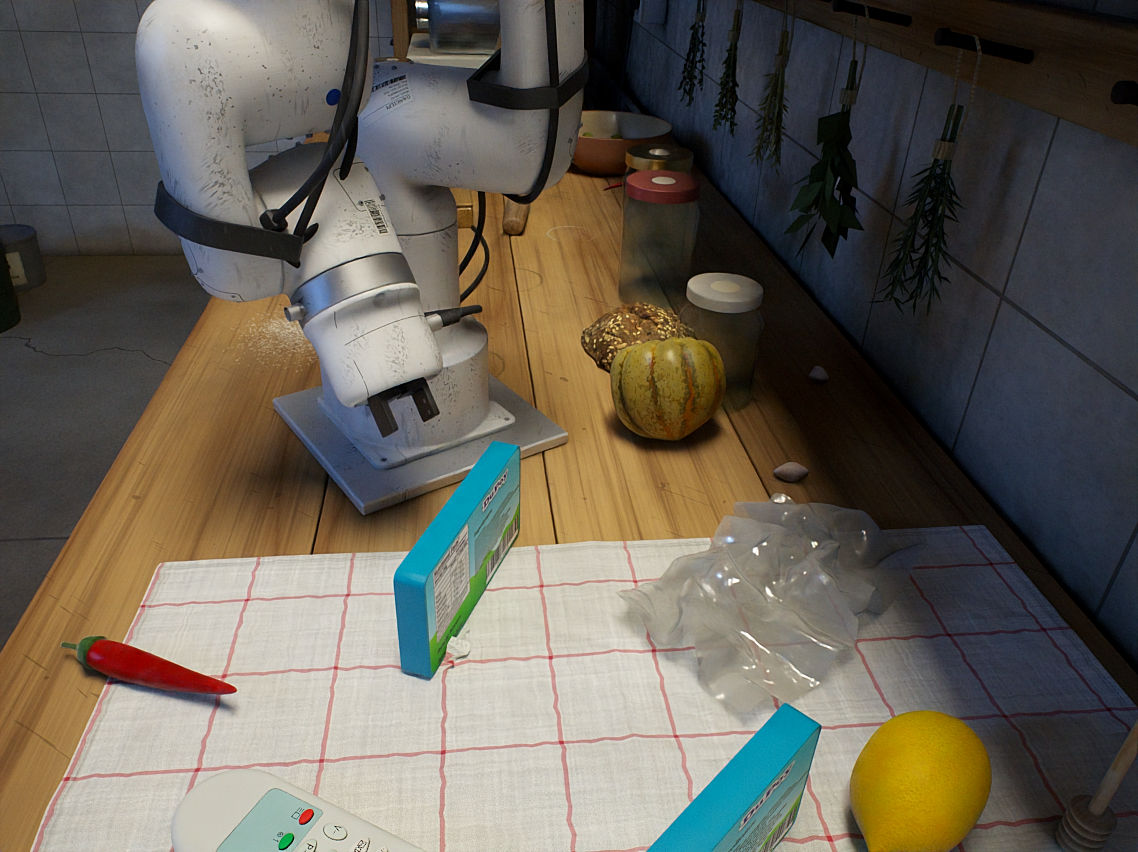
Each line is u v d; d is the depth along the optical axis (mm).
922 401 802
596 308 980
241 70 445
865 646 545
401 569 478
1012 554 630
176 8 437
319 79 471
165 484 672
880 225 873
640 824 435
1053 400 622
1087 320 586
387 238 537
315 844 396
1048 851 431
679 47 1653
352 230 521
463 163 581
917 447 750
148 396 2480
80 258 3356
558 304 987
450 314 581
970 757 410
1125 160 548
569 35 527
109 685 501
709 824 352
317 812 410
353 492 652
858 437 761
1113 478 566
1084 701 513
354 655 526
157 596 565
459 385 684
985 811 449
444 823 433
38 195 3243
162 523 631
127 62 3039
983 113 696
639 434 733
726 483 696
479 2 1986
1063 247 607
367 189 534
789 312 987
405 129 580
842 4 746
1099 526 580
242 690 501
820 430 769
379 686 506
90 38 2989
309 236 511
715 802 361
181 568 589
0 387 2499
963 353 733
